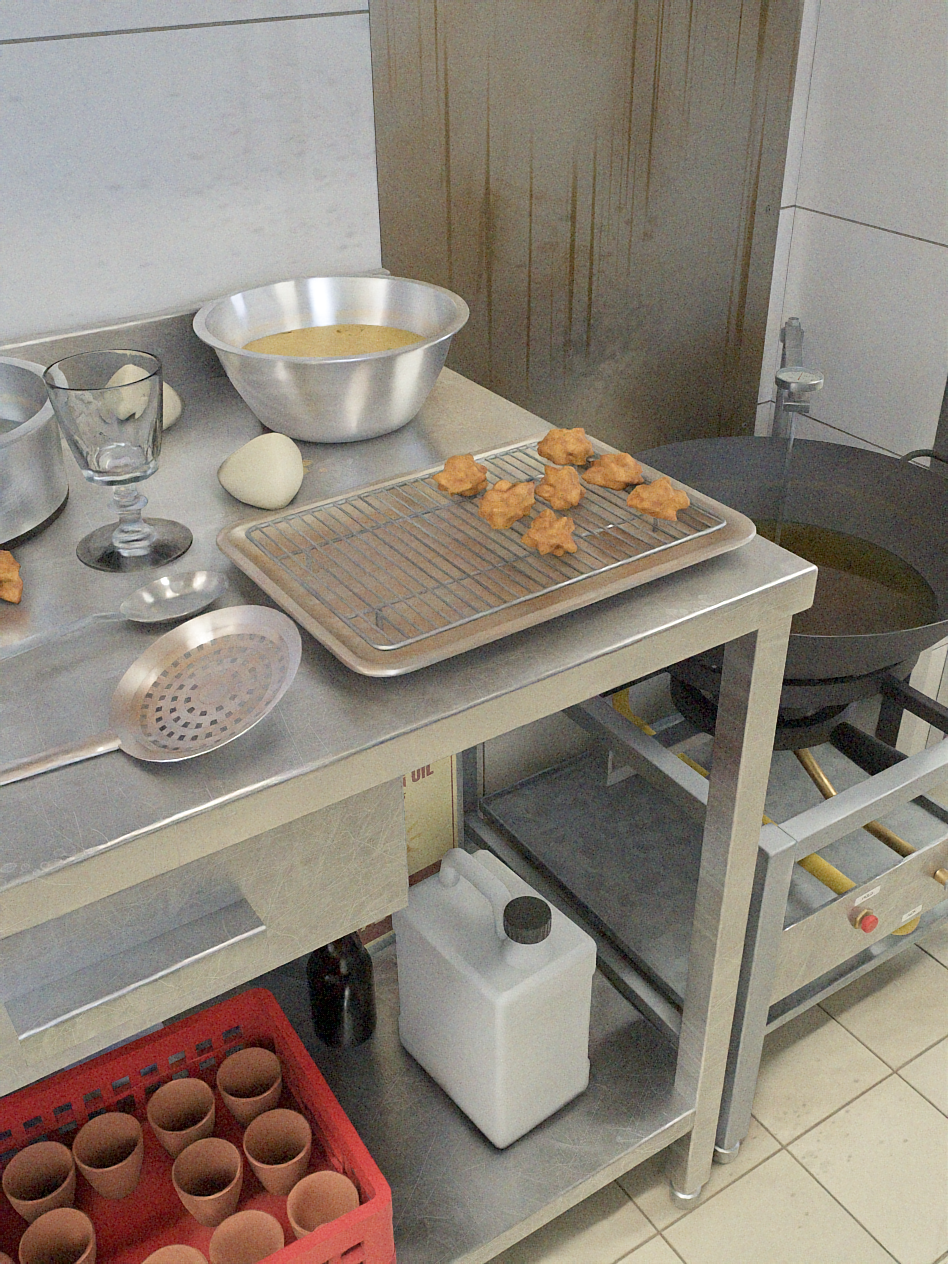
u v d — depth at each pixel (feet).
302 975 4.934
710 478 5.638
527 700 2.867
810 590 3.294
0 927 2.332
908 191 5.366
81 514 3.590
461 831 5.049
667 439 6.139
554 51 4.830
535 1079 4.179
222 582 3.156
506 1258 4.614
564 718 6.669
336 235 4.677
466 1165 4.210
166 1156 4.212
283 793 2.577
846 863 5.666
